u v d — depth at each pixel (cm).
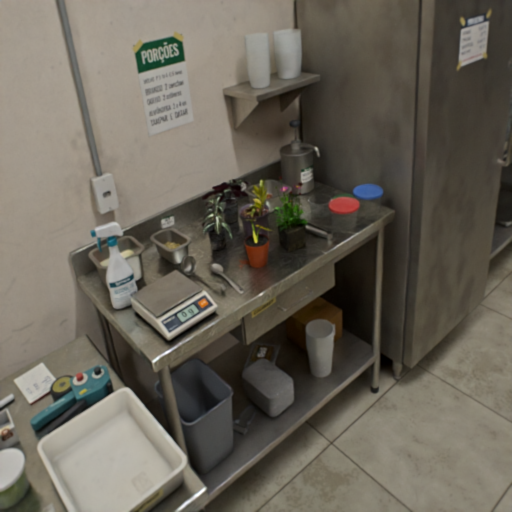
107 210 178.7
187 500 119.8
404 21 170.3
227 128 208.9
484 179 221.5
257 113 217.2
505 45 199.6
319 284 182.5
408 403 231.5
